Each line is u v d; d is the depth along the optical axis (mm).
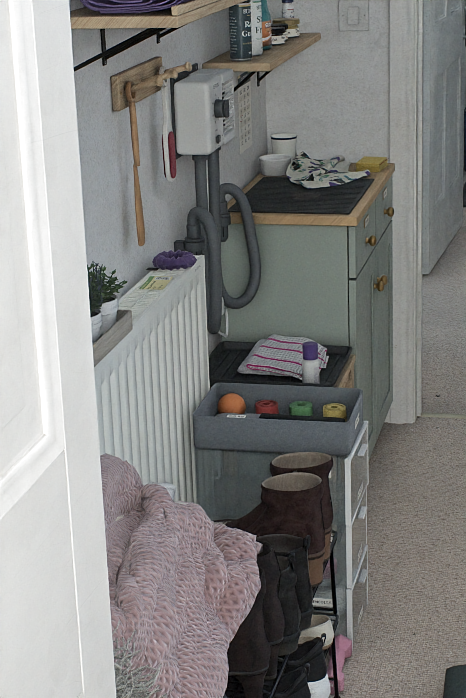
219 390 3288
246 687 2232
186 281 3097
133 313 2826
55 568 980
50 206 943
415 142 4200
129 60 3015
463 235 6678
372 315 3946
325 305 3674
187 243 3367
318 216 3599
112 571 1817
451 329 5339
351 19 4120
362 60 4165
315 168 4064
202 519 2103
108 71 2890
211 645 1895
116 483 2002
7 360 900
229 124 3481
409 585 3454
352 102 4208
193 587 1977
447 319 5457
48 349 958
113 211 2955
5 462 911
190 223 3359
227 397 3225
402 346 4381
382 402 4237
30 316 941
